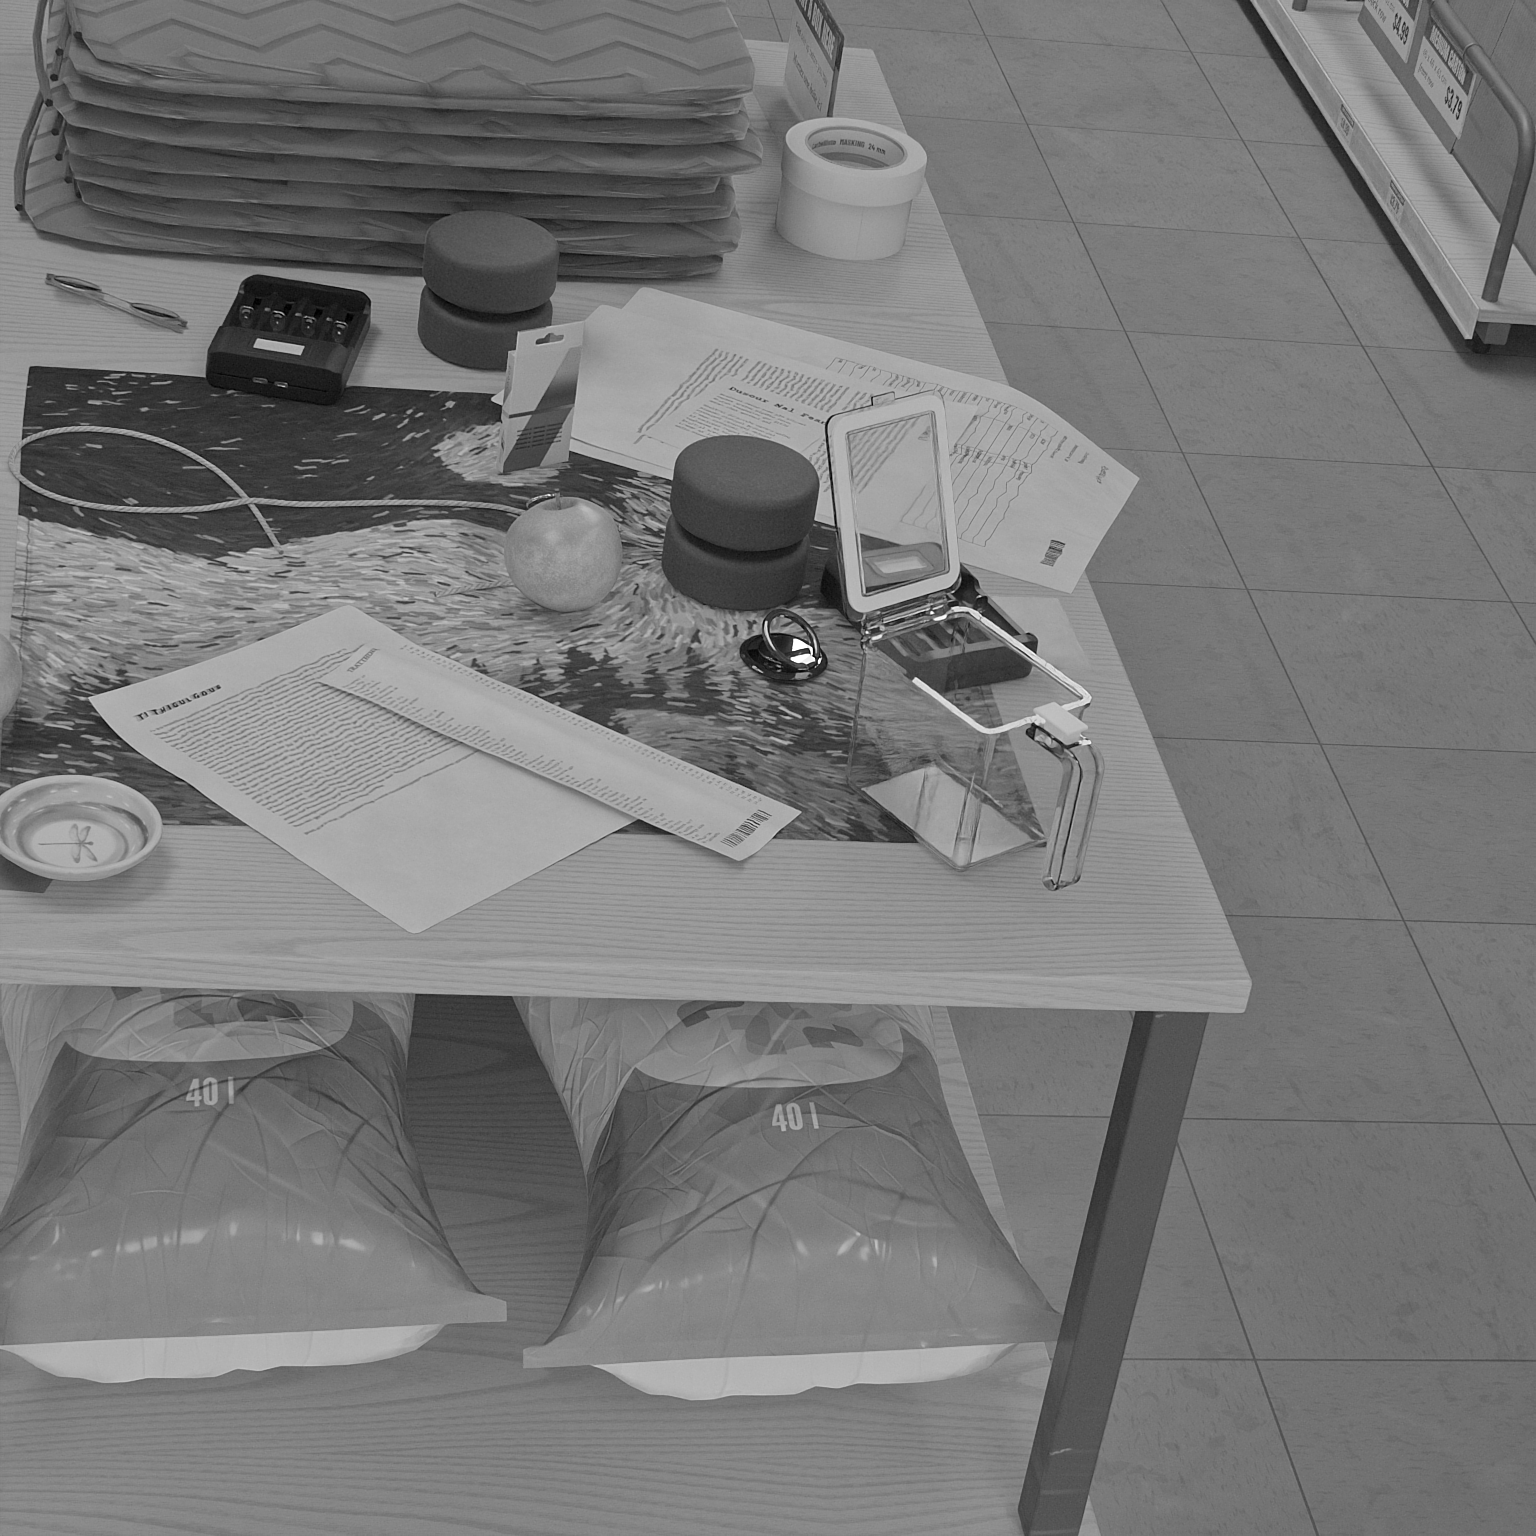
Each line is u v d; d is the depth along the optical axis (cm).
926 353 277.6
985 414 270.3
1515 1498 288.2
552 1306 251.7
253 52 268.2
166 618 230.9
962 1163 244.7
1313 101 526.0
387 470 250.6
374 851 213.1
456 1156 263.4
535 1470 238.4
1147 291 464.4
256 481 246.7
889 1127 240.5
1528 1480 290.1
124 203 271.7
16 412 250.0
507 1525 233.9
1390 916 354.0
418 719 224.7
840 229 287.9
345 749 221.4
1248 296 467.5
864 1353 241.4
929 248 293.3
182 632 229.8
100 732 219.2
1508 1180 322.0
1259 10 542.9
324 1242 227.9
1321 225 489.6
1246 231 484.4
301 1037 239.5
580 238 277.4
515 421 250.6
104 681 223.8
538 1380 245.4
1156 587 401.2
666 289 280.3
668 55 277.0
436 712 226.1
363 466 250.6
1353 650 395.9
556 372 250.4
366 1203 230.5
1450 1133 326.5
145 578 234.5
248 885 208.7
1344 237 487.4
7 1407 236.2
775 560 240.3
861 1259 233.3
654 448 258.5
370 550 241.4
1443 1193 319.2
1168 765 371.0
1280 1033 335.4
